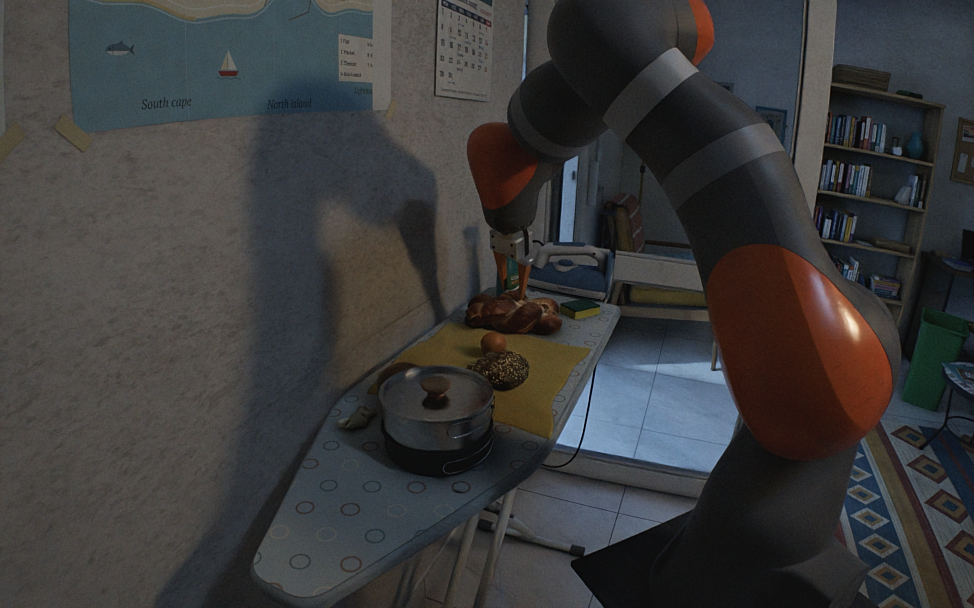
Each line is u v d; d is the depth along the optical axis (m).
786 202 0.434
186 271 0.568
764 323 0.412
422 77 0.988
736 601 0.513
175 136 0.513
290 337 0.772
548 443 0.761
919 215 2.760
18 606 0.365
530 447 0.747
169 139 0.506
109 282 0.469
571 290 1.391
